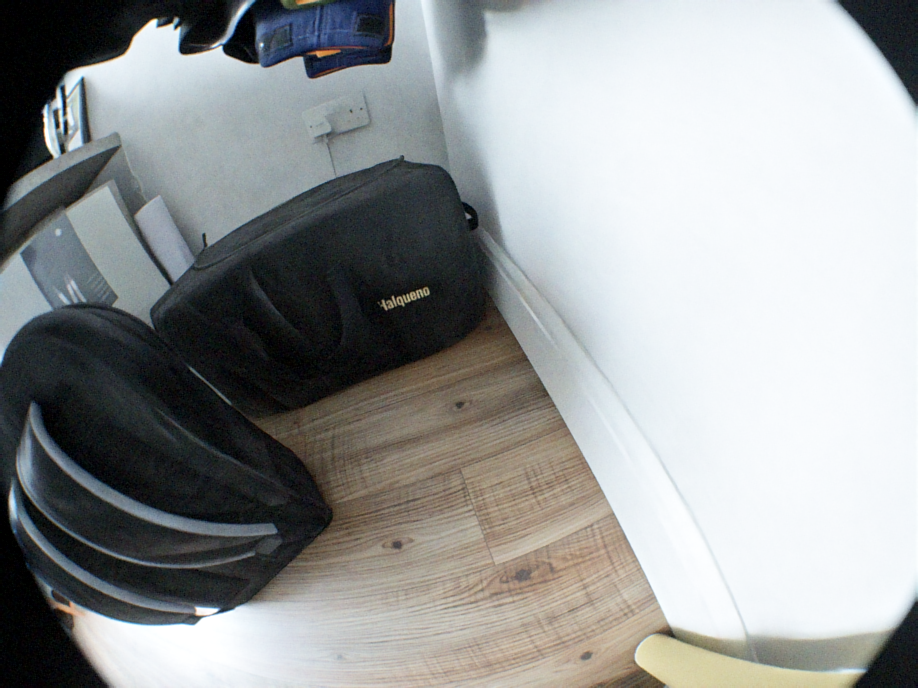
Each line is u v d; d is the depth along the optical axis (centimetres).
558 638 22.8
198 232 46.2
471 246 44.6
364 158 54.5
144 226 27.4
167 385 14.5
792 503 8.5
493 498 36.8
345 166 54.2
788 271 7.9
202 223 45.4
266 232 30.1
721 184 9.8
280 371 38.6
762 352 10.7
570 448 40.1
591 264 25.6
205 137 31.7
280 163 46.6
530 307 42.9
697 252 13.5
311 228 29.7
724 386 14.2
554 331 36.9
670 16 5.2
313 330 39.7
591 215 22.4
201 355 31.9
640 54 8.9
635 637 20.5
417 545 33.1
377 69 39.4
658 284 17.9
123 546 5.4
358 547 32.9
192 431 15.7
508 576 29.4
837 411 6.0
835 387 6.1
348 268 34.8
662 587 22.2
